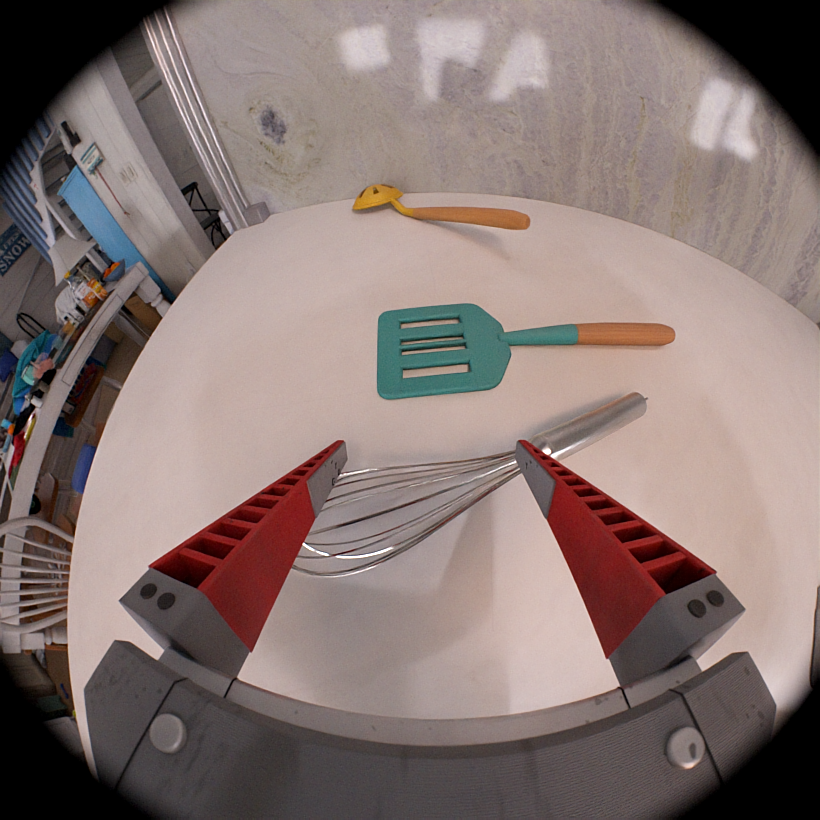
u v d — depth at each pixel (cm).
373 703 10.5
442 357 19.8
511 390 19.0
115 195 66.4
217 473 17.9
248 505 7.4
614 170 25.8
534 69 15.3
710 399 17.0
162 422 20.7
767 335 20.3
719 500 13.1
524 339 19.8
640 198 28.2
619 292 23.6
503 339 20.0
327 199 39.2
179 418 20.6
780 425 14.2
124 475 18.3
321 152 30.5
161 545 15.2
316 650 12.2
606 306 22.6
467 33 12.1
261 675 11.2
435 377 19.1
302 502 8.9
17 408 47.7
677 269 26.5
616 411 15.1
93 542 14.9
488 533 14.9
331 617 13.2
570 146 24.9
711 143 12.5
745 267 27.3
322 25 10.5
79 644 8.9
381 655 12.1
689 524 12.9
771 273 23.6
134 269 75.4
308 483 9.4
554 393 18.7
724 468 14.1
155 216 89.9
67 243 44.9
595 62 11.2
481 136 27.1
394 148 30.4
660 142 17.7
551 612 12.3
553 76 15.5
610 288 23.9
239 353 23.3
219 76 13.8
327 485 11.1
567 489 7.9
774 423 14.5
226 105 19.0
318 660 11.9
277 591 6.5
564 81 15.6
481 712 9.8
